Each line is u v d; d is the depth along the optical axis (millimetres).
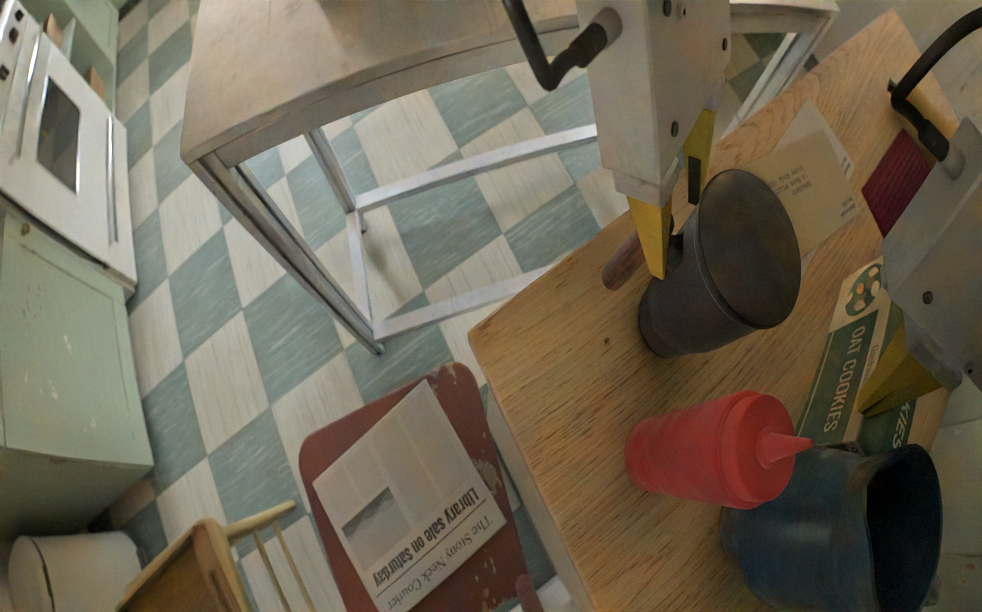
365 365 1261
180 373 1256
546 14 405
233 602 678
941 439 307
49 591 622
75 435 770
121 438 967
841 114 432
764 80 631
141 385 1245
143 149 1492
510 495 1170
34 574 612
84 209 1032
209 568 666
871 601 137
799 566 201
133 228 1398
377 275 1326
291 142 1454
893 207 395
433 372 802
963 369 119
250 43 409
